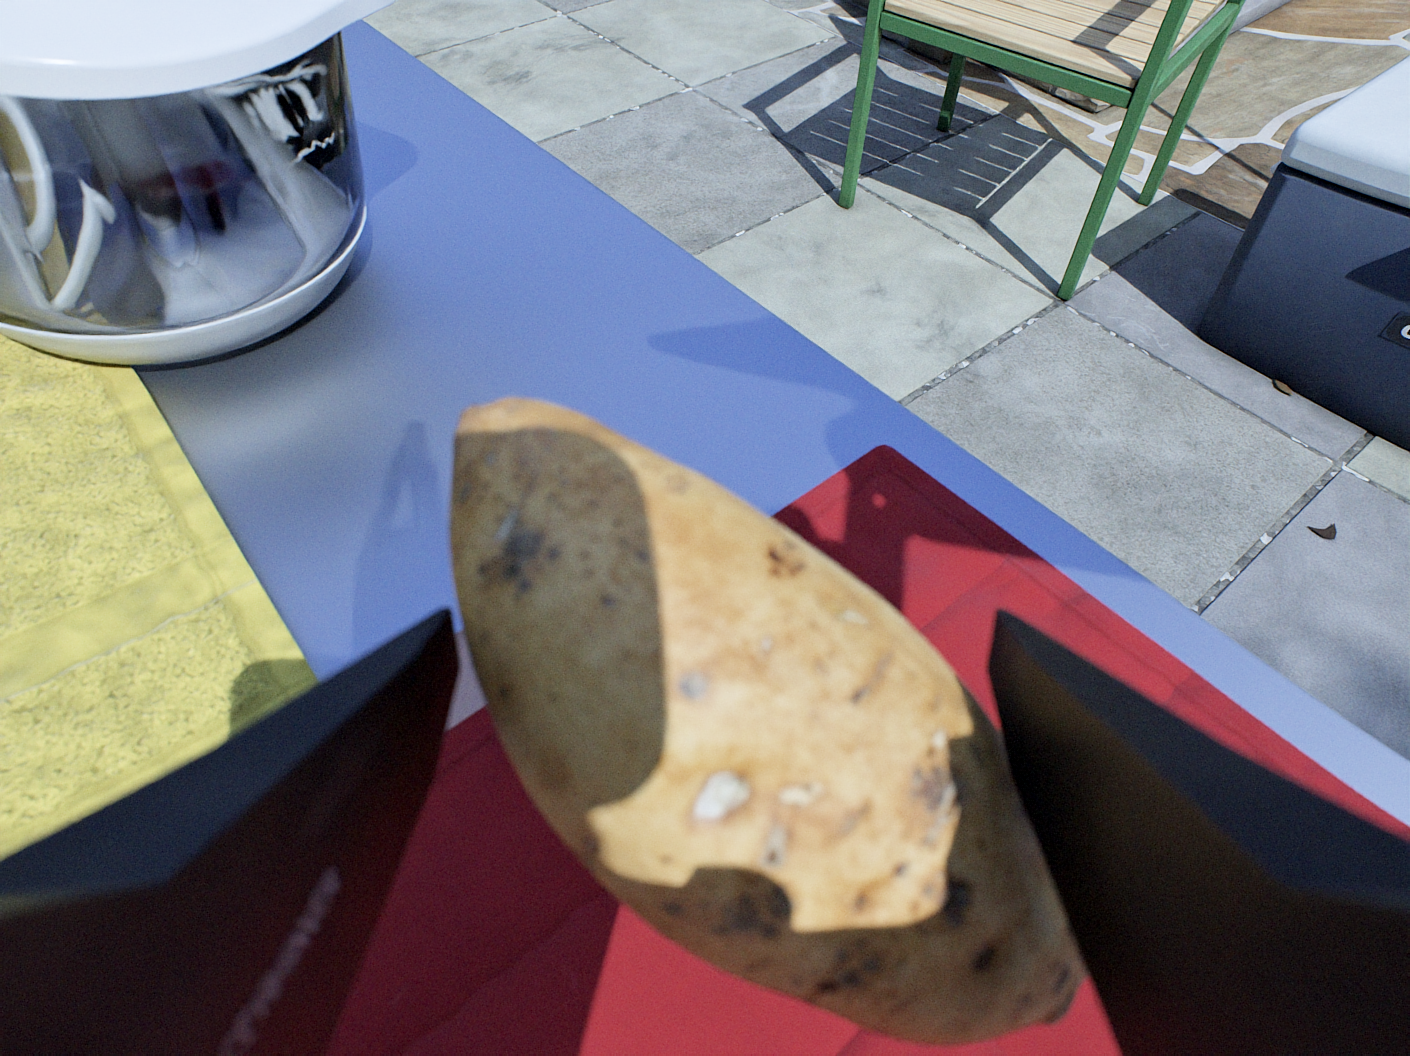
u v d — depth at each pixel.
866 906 0.106
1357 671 1.331
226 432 0.305
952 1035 0.114
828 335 1.782
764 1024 0.197
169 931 0.072
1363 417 1.657
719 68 2.512
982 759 0.115
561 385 0.327
